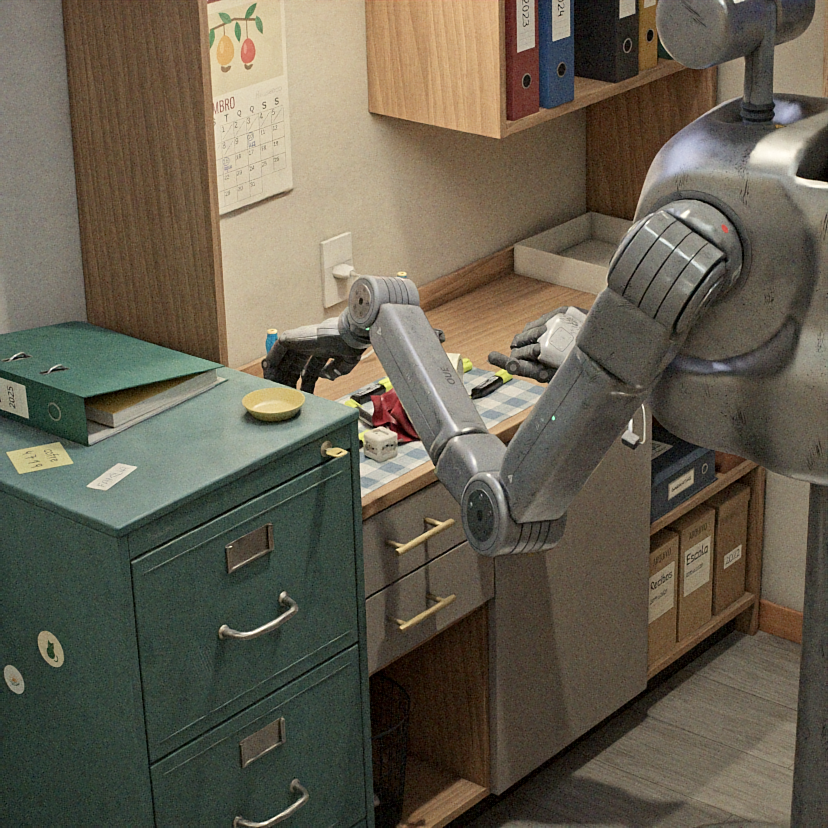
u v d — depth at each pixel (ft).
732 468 14.312
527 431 9.317
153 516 9.298
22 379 10.037
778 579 14.854
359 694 10.736
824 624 9.309
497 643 12.423
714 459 14.113
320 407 10.234
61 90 10.950
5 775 10.371
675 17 8.858
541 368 11.392
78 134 11.032
